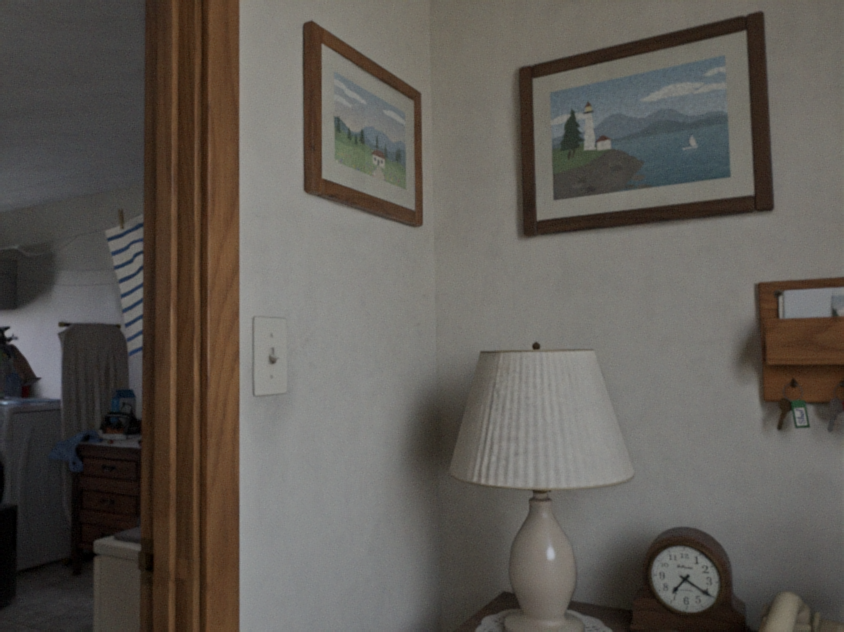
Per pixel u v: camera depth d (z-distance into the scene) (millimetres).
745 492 1152
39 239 5283
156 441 893
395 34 1370
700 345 1198
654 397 1232
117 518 3753
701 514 1184
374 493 1227
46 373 5156
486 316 1402
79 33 2553
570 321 1315
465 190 1440
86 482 3914
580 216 1294
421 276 1416
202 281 894
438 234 1466
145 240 940
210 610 866
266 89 1027
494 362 1090
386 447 1269
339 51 1161
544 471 1000
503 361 1078
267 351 994
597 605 1240
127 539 1196
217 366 896
